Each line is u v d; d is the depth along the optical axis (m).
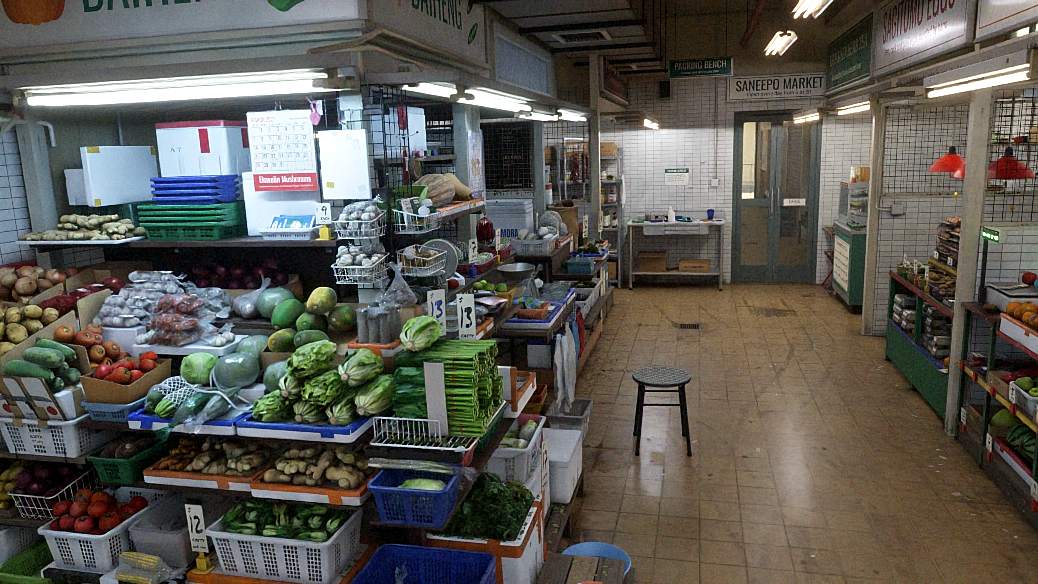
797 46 8.957
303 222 3.110
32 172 3.439
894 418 4.888
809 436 4.643
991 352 4.018
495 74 4.746
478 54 4.284
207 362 2.830
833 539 3.445
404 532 3.350
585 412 4.606
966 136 8.722
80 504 2.788
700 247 9.685
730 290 9.245
